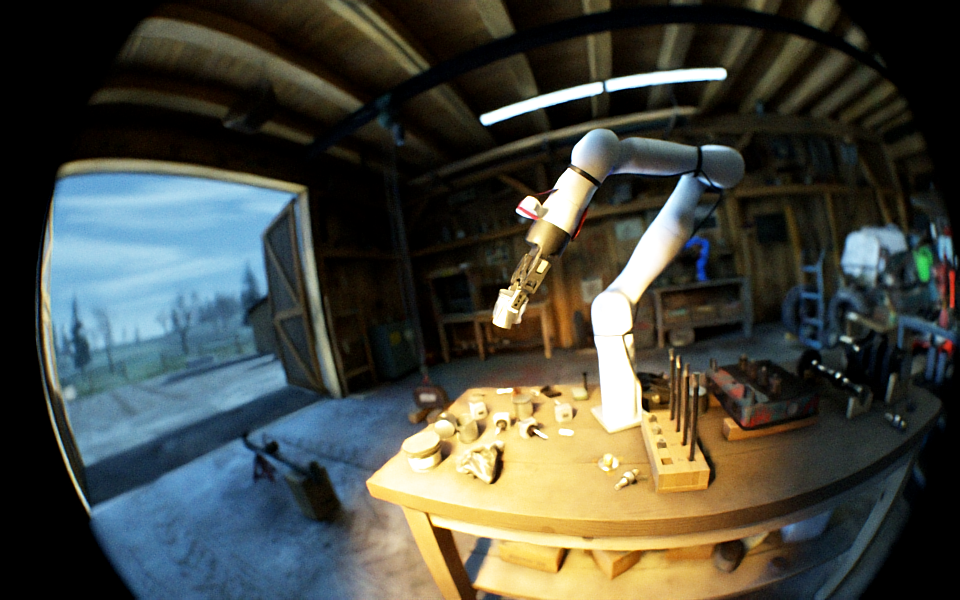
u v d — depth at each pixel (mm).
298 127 2444
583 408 762
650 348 3592
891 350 247
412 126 3259
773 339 2711
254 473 1549
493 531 486
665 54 2041
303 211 3294
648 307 4024
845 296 1710
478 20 1766
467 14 1676
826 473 237
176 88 988
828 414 360
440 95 2549
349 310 3767
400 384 3905
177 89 1003
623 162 454
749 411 410
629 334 596
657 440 470
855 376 409
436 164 4681
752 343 2807
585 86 2586
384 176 4705
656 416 537
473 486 502
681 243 523
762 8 868
